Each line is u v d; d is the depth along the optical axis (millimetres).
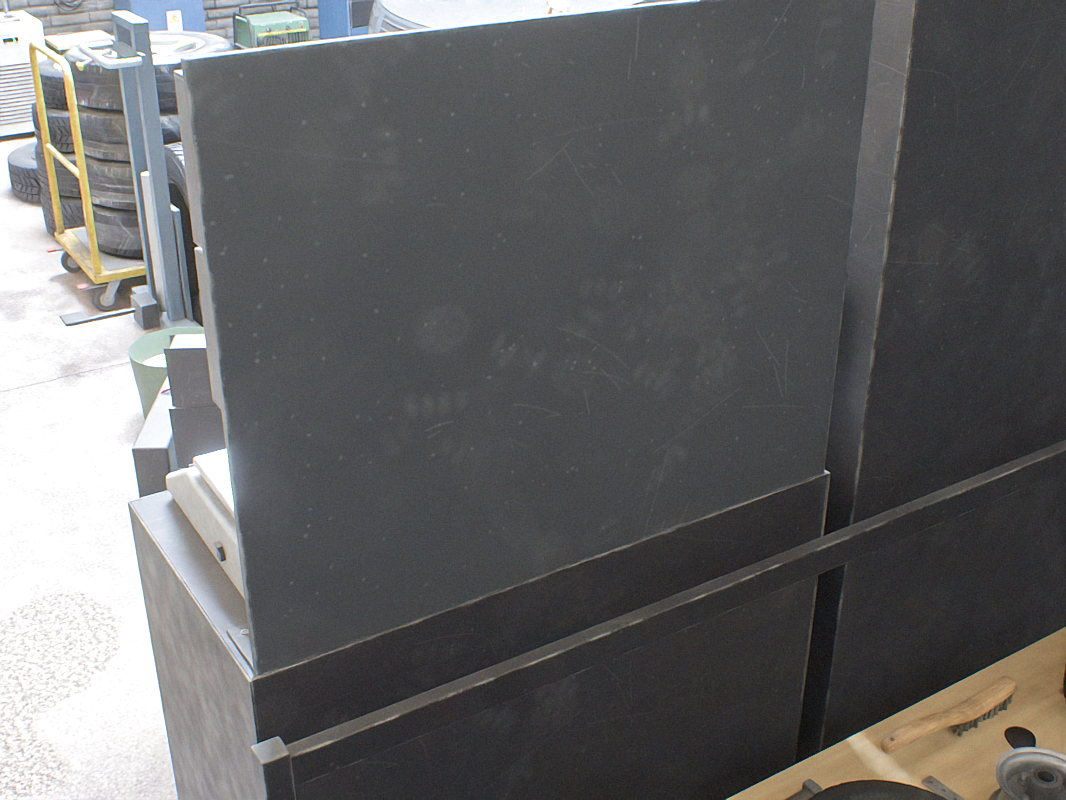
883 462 1734
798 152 1431
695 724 1731
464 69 1167
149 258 4435
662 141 1322
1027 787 1609
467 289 1262
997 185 1641
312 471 1246
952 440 1802
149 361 3984
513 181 1243
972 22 1501
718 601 1470
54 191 5014
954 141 1564
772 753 1859
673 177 1348
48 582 3204
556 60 1216
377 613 1358
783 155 1421
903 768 1724
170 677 1655
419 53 1137
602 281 1350
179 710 1659
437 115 1171
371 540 1317
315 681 1346
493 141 1213
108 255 4857
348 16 7783
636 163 1315
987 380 1793
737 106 1358
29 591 3169
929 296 1652
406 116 1154
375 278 1201
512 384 1338
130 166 4653
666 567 1576
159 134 4087
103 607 3110
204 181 1076
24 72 6863
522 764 1573
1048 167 1685
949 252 1640
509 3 5955
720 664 1710
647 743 1691
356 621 1347
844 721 1931
